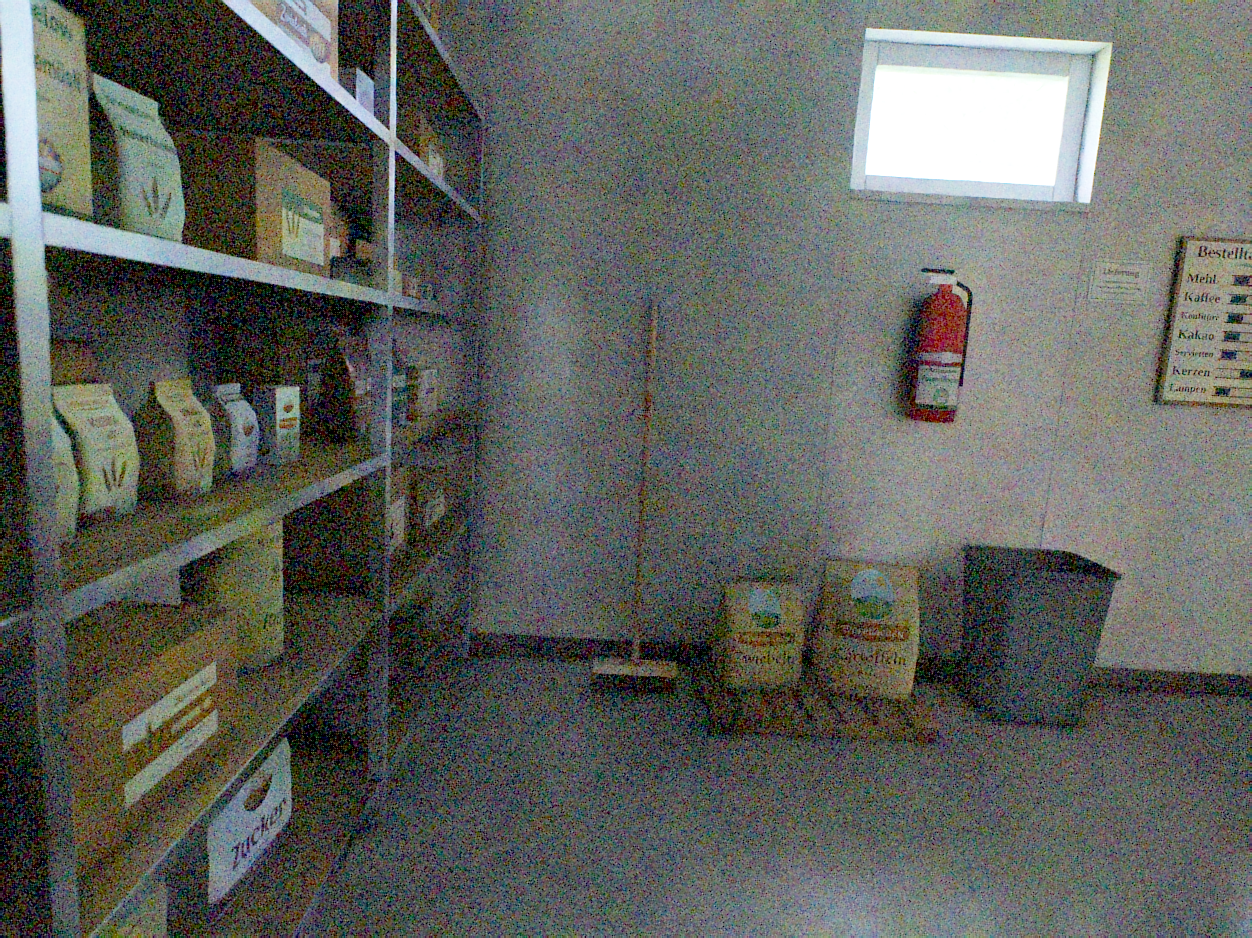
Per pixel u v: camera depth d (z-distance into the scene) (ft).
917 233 8.680
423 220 8.671
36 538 2.238
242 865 4.624
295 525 6.036
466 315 8.106
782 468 9.084
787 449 9.050
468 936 4.962
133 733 3.093
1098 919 5.451
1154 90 8.448
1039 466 9.073
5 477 2.188
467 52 8.406
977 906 5.511
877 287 8.770
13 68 2.060
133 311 4.845
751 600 8.363
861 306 8.802
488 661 9.212
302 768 6.034
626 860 5.786
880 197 8.592
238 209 3.988
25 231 2.133
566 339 8.865
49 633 2.312
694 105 8.482
